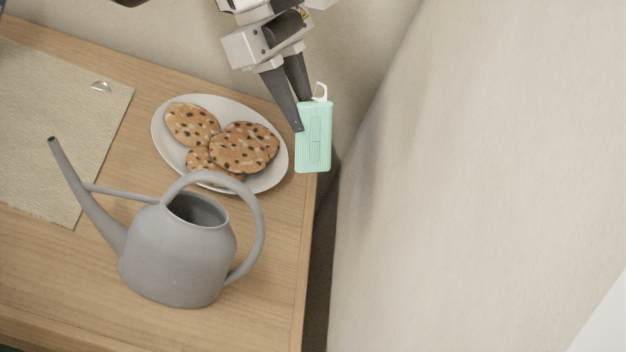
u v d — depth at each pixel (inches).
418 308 55.57
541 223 44.88
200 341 62.42
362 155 76.12
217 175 60.52
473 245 51.23
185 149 72.00
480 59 58.76
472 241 51.51
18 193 64.75
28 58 72.70
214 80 77.78
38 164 66.83
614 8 44.71
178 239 61.10
